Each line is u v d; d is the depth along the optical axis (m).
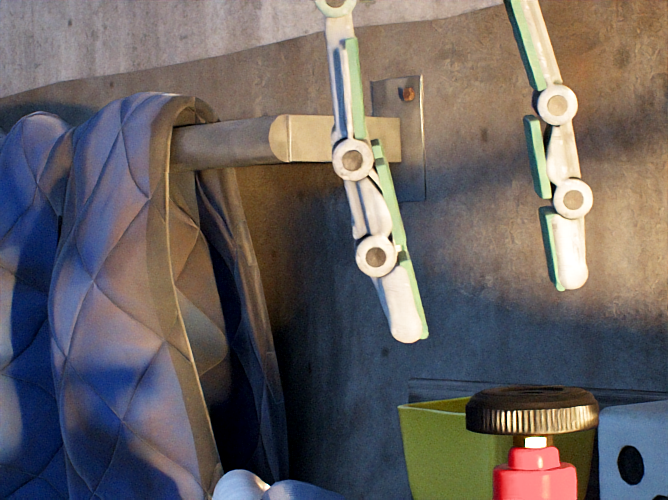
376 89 1.210
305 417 1.283
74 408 1.197
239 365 1.298
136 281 1.171
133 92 1.442
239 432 1.304
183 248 1.306
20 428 1.319
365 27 1.220
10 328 1.312
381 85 1.206
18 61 1.586
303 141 1.130
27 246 1.315
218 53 1.354
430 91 1.172
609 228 1.056
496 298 1.131
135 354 1.171
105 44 1.476
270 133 1.115
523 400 0.646
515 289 1.118
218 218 1.250
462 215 1.152
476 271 1.144
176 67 1.394
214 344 1.307
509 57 1.115
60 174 1.288
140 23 1.435
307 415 1.282
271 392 1.226
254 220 1.323
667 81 1.019
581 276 0.623
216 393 1.310
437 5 1.167
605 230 1.059
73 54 1.514
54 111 1.537
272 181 1.305
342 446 1.252
